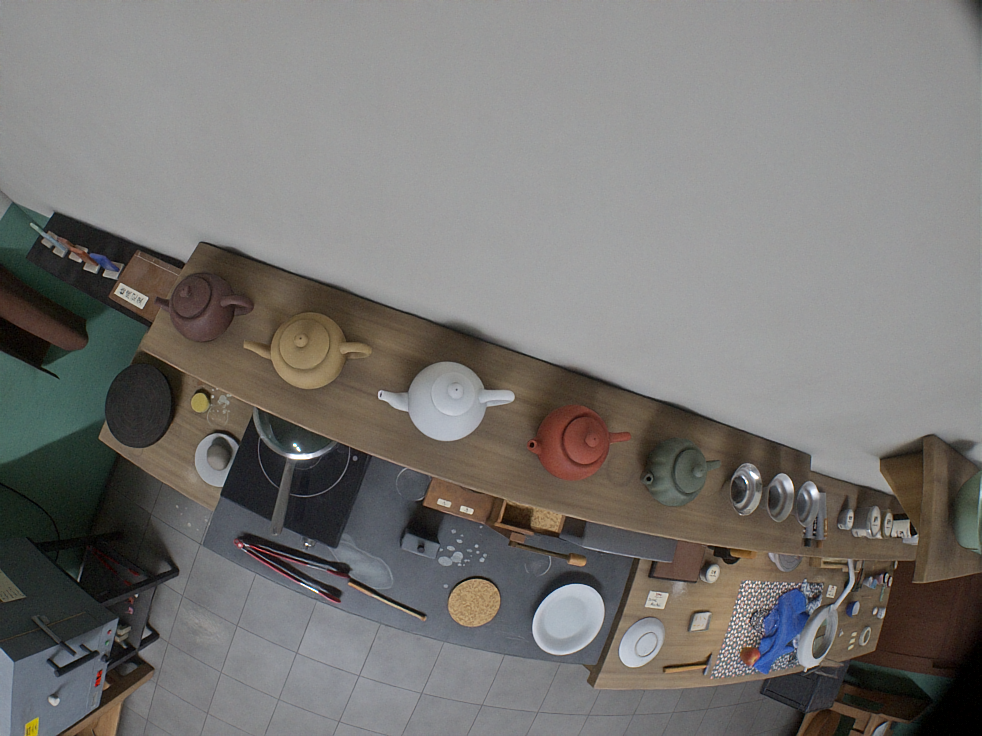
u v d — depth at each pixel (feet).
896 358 0.563
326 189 0.972
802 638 1.382
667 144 0.510
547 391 1.452
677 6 0.319
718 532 1.240
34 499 3.374
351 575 2.499
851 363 0.691
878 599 2.043
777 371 0.907
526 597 2.475
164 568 4.561
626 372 1.333
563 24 0.413
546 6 0.399
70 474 4.079
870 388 0.721
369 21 0.503
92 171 1.318
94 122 0.960
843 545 1.368
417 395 1.252
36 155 1.343
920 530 0.566
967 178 0.178
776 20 0.258
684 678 2.098
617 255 0.803
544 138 0.609
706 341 0.946
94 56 0.672
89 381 4.271
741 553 1.888
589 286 0.952
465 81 0.560
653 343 1.076
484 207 0.835
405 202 0.917
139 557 4.566
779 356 0.840
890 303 0.466
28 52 0.664
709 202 0.564
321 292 1.554
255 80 0.679
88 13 0.539
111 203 1.594
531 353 1.490
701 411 1.403
